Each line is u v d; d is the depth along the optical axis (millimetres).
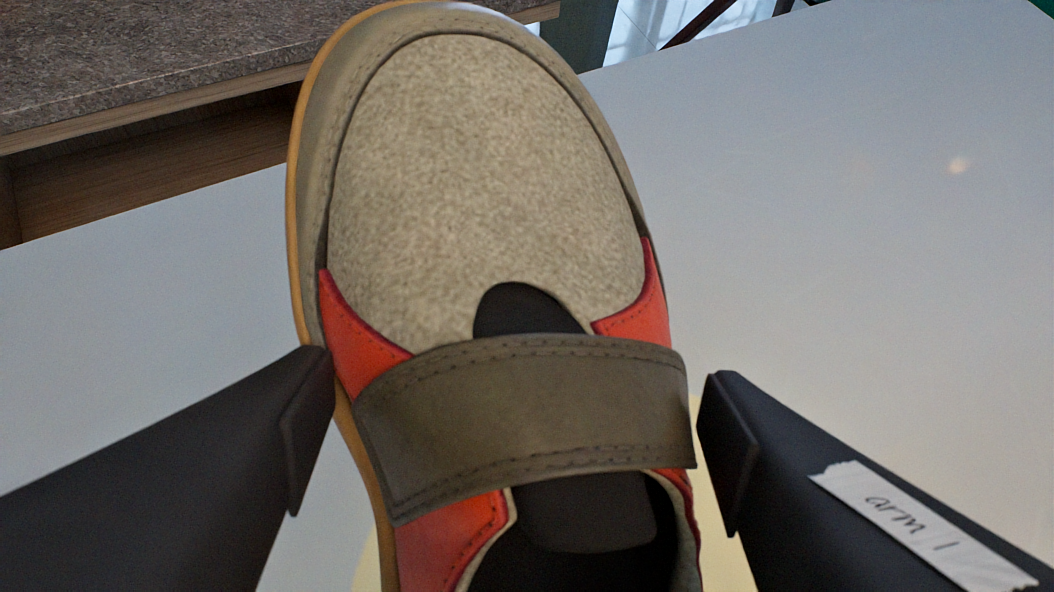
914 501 72
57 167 784
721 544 363
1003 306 466
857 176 519
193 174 797
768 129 537
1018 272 483
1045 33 647
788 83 569
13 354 381
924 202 511
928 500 73
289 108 867
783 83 568
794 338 436
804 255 473
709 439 100
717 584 352
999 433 413
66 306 400
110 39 527
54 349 385
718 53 581
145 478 66
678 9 2070
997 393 428
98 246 424
